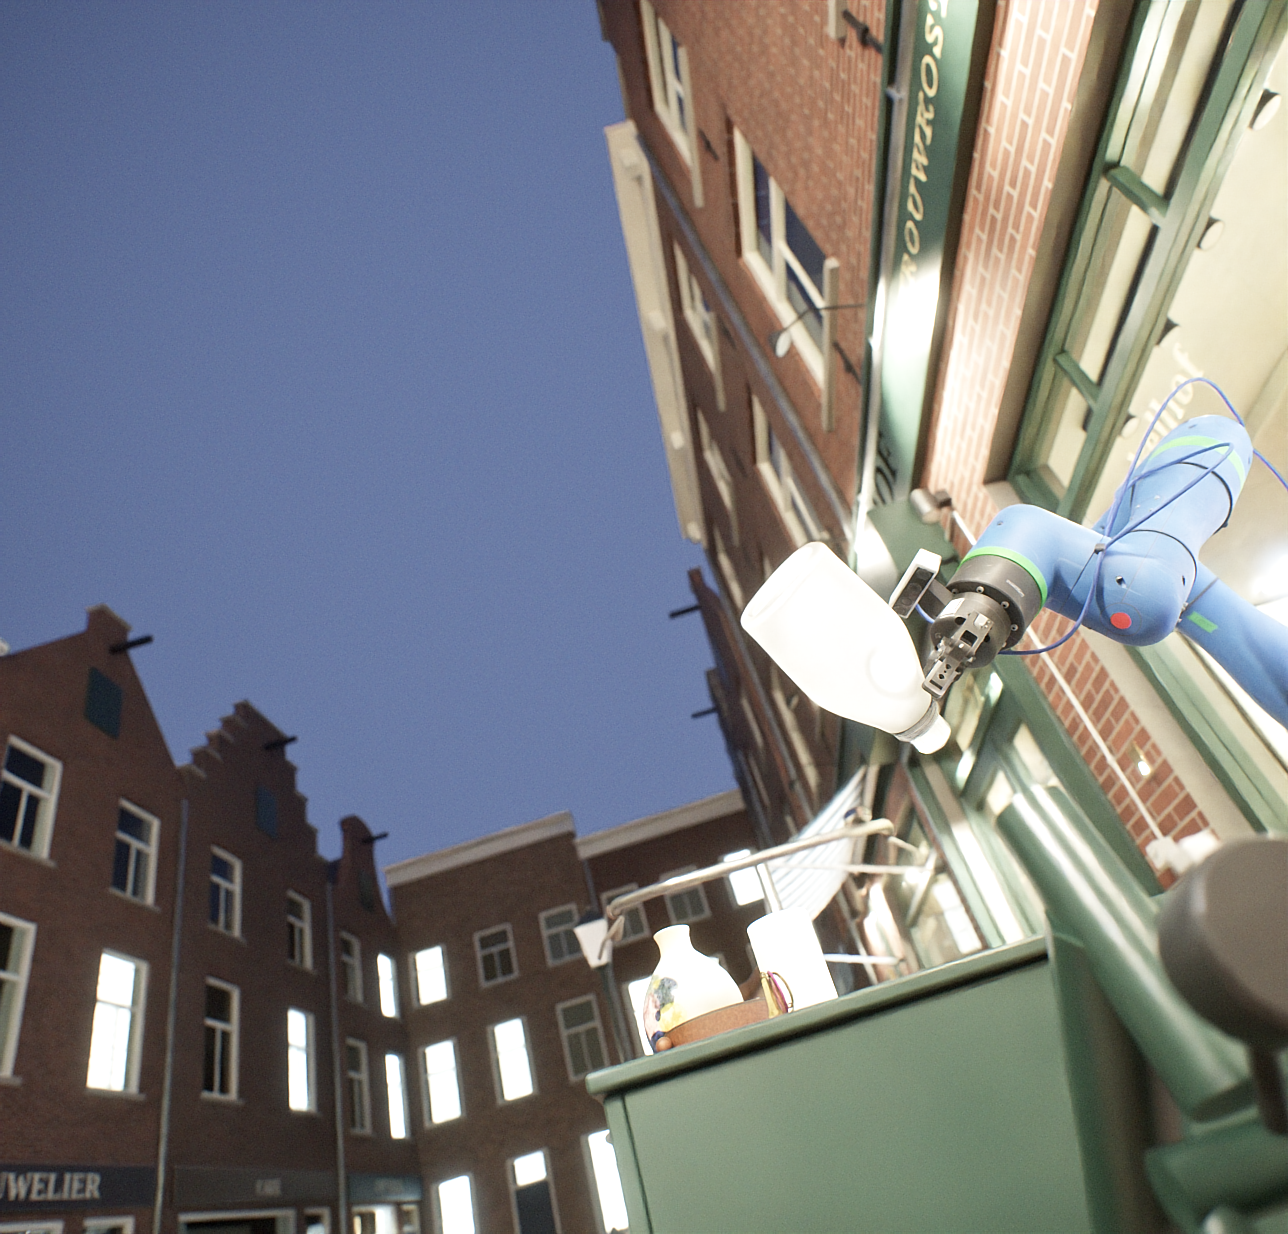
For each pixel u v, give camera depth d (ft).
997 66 8.321
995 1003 1.948
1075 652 10.320
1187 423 4.065
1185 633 4.392
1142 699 9.484
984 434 10.936
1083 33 7.064
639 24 23.385
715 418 30.633
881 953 30.153
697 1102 1.883
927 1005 1.957
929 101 9.373
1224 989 0.895
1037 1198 1.737
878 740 17.688
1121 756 9.980
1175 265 7.481
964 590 3.132
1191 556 3.268
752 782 62.111
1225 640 4.224
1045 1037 1.900
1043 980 1.967
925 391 11.936
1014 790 14.644
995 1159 1.780
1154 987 1.156
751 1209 1.764
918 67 9.381
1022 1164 1.771
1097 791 10.764
